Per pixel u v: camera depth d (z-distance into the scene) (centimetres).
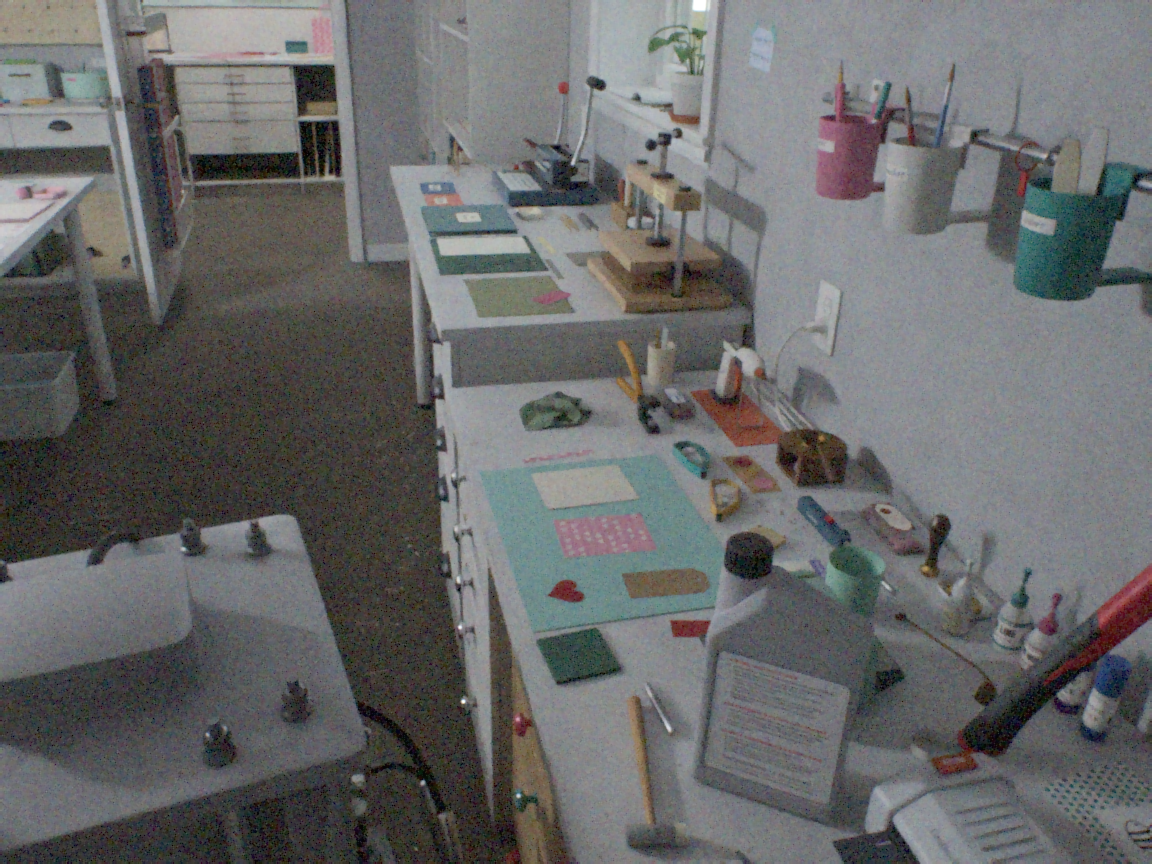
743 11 177.9
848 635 77.6
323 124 692.8
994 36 110.5
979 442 119.8
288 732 82.7
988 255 115.1
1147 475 94.0
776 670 80.6
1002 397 114.7
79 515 271.8
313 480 293.9
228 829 83.0
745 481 143.6
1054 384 105.8
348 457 308.2
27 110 404.4
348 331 414.0
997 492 117.1
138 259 453.3
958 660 106.9
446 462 204.7
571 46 309.8
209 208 615.3
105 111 411.7
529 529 129.5
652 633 110.1
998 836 75.1
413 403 347.5
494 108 315.9
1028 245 87.7
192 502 280.0
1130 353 94.8
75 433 318.7
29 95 424.8
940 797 78.9
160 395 348.4
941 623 111.7
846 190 124.1
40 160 451.9
